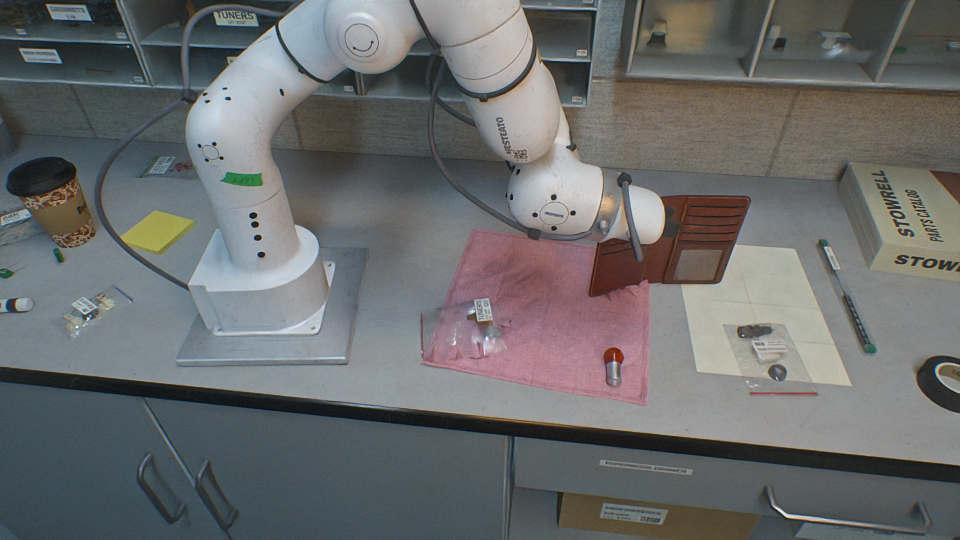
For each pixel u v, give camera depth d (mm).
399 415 668
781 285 799
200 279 698
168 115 1075
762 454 628
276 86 652
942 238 791
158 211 932
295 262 714
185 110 1063
